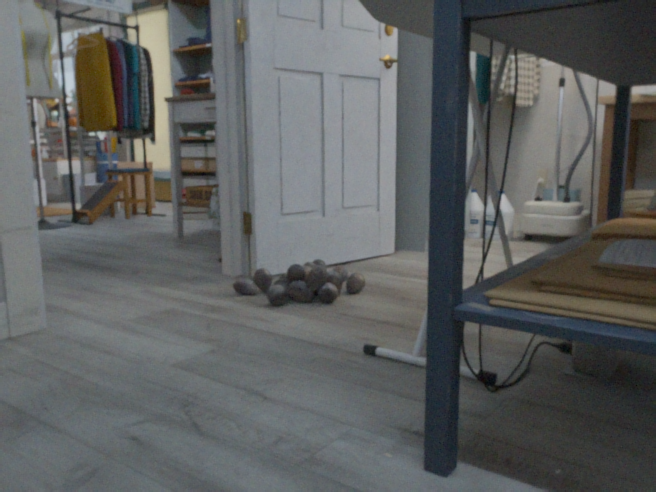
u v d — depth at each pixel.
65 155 6.228
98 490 0.972
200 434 1.160
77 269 2.740
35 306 1.806
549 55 1.262
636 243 1.247
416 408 1.268
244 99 2.437
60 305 2.116
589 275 1.037
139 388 1.383
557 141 3.346
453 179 0.916
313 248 2.668
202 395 1.341
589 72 1.566
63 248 3.315
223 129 2.490
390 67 2.848
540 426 1.183
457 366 0.991
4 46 1.664
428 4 1.301
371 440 1.131
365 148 2.819
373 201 2.899
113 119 4.349
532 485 0.978
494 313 0.920
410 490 0.966
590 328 0.842
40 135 6.454
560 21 0.914
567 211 3.256
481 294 1.038
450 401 0.981
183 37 5.316
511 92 3.323
